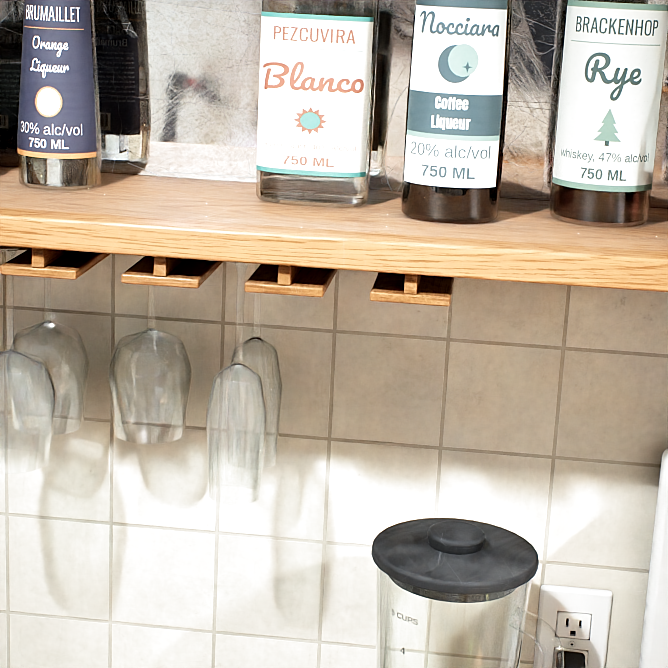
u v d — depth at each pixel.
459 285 1.334
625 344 1.329
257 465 1.401
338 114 1.187
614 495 1.366
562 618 1.397
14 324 1.395
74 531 1.441
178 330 1.377
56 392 1.407
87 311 1.383
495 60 1.131
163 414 1.400
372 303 1.348
